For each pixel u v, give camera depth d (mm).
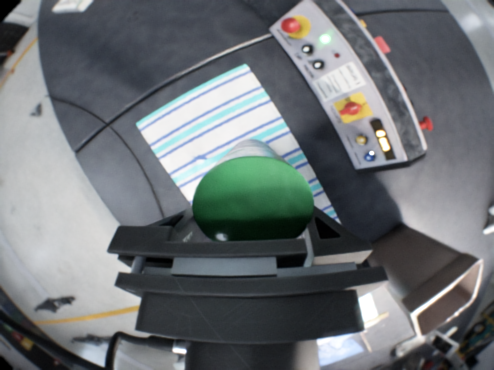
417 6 315
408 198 501
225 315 57
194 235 111
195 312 58
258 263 71
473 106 420
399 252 431
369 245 95
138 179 457
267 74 402
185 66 387
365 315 644
